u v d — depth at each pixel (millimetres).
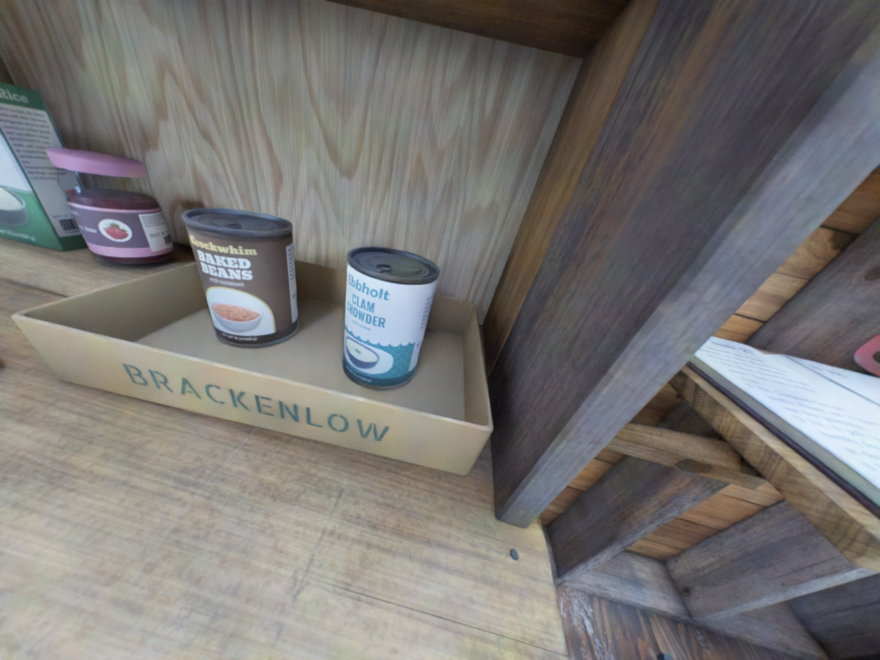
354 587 124
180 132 334
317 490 156
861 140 57
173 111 323
